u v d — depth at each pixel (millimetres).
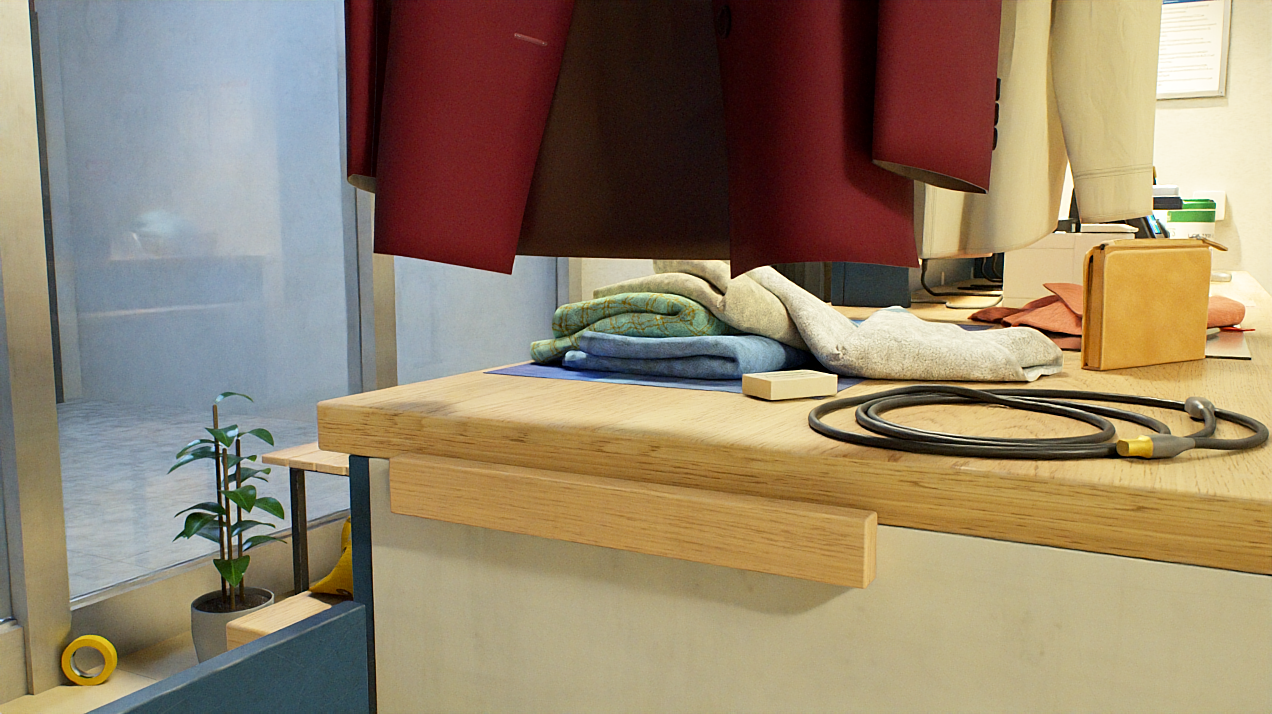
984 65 626
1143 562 537
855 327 1003
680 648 670
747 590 644
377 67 772
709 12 723
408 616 775
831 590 618
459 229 742
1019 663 572
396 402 792
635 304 966
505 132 754
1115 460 594
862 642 613
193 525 2411
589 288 4388
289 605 990
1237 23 3214
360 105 763
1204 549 523
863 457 603
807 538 598
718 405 778
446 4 727
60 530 2433
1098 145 1376
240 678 668
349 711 757
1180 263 1011
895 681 606
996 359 888
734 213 676
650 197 757
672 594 669
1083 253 1603
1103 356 963
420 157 729
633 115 760
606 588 692
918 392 792
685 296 961
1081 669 557
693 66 733
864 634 612
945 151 599
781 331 946
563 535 676
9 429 2333
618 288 1013
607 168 771
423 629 770
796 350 974
